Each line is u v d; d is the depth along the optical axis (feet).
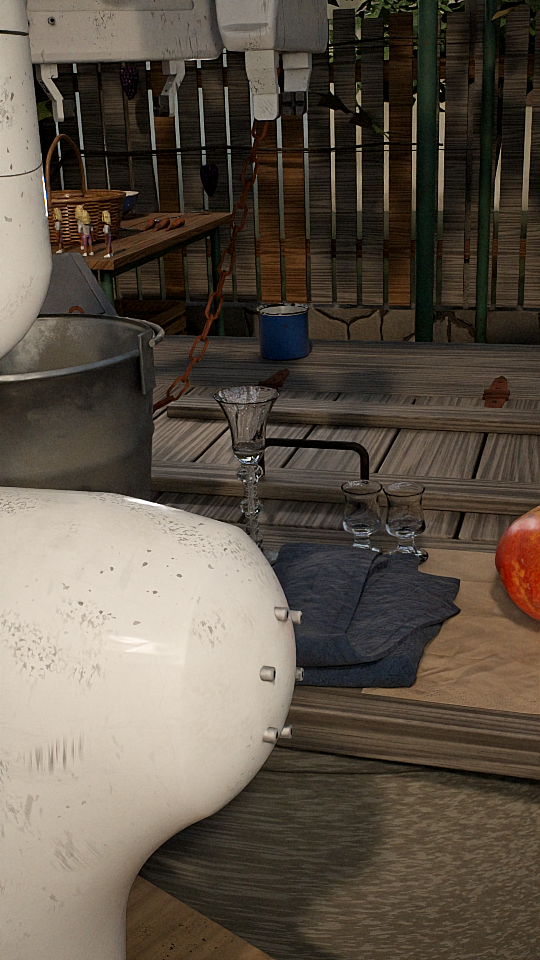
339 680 2.703
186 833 3.087
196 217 13.821
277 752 2.858
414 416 4.686
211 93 15.233
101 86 15.685
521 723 2.550
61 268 8.736
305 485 3.932
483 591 3.201
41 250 1.074
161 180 15.853
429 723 2.565
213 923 2.318
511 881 3.082
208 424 4.879
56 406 2.845
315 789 2.945
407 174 14.893
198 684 1.025
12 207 1.014
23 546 1.080
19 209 1.024
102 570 1.056
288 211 15.507
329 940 3.117
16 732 1.032
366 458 3.910
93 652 1.022
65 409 2.860
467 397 5.161
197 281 16.231
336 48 14.419
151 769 1.036
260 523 3.774
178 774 1.039
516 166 14.481
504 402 5.036
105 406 2.939
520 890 3.101
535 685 2.699
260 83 2.529
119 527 1.100
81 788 1.052
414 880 3.037
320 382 5.490
